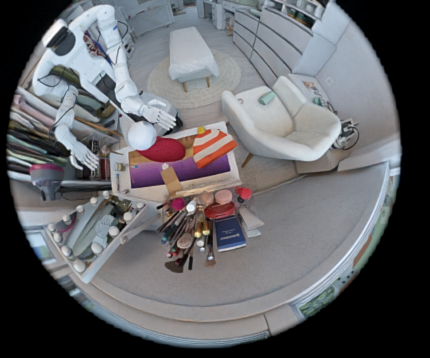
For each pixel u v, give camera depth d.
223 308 0.068
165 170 0.571
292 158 0.340
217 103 1.251
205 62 0.881
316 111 0.443
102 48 0.727
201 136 0.558
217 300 0.096
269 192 0.879
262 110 0.682
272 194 0.793
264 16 0.549
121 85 0.392
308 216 0.291
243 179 1.043
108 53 0.309
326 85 0.623
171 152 0.442
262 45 0.907
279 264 0.152
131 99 0.430
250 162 1.073
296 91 0.540
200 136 0.560
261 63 1.118
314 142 0.311
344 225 0.109
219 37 1.670
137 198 0.539
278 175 1.014
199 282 0.163
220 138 0.535
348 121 0.410
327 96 0.660
